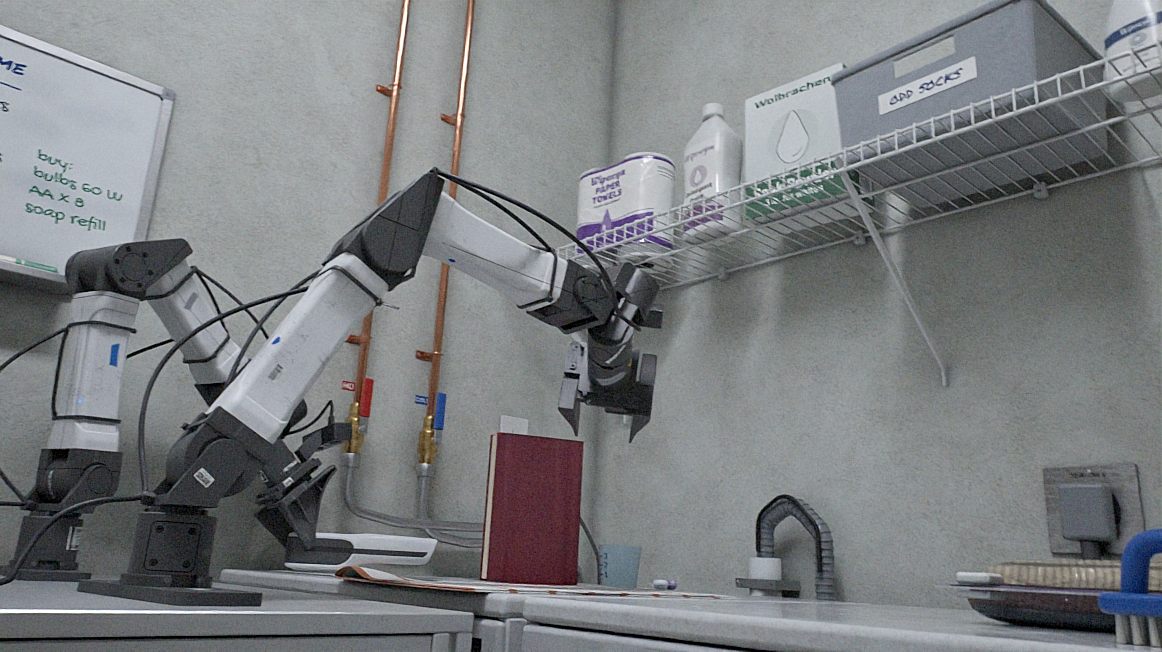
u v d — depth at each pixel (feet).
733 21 6.194
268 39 5.017
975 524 4.183
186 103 4.621
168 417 4.287
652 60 6.761
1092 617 2.094
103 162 4.259
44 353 3.968
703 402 5.604
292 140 5.011
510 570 4.253
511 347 5.865
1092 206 4.117
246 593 2.189
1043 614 2.183
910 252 4.762
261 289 4.729
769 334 5.339
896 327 4.722
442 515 5.267
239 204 4.726
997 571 2.316
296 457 4.701
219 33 4.817
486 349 5.716
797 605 3.062
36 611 1.725
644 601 2.620
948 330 4.502
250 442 2.463
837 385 4.910
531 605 2.522
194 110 4.645
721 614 2.049
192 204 4.550
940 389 4.462
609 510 6.006
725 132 5.205
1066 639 1.675
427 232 2.908
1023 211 4.354
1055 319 4.125
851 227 5.078
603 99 6.961
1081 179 4.154
